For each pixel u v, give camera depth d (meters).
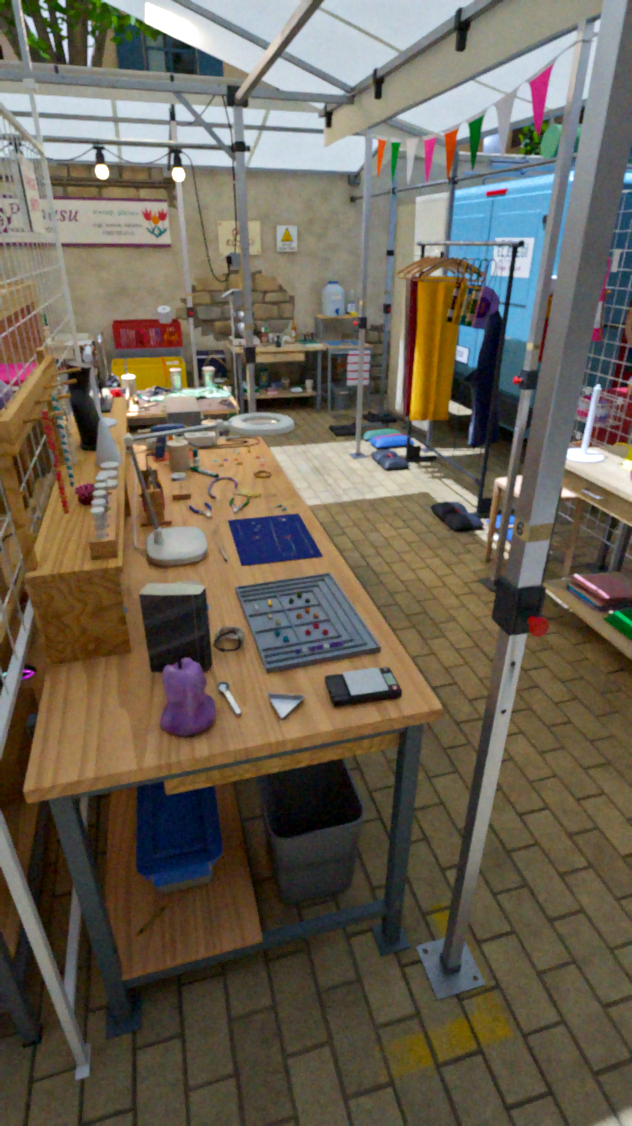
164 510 1.840
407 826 1.247
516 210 4.114
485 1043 1.266
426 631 2.619
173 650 1.136
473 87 3.004
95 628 1.171
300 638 1.244
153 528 1.751
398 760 1.180
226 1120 1.151
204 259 5.695
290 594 1.410
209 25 2.547
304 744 1.026
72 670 1.166
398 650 1.233
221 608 1.369
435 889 1.568
